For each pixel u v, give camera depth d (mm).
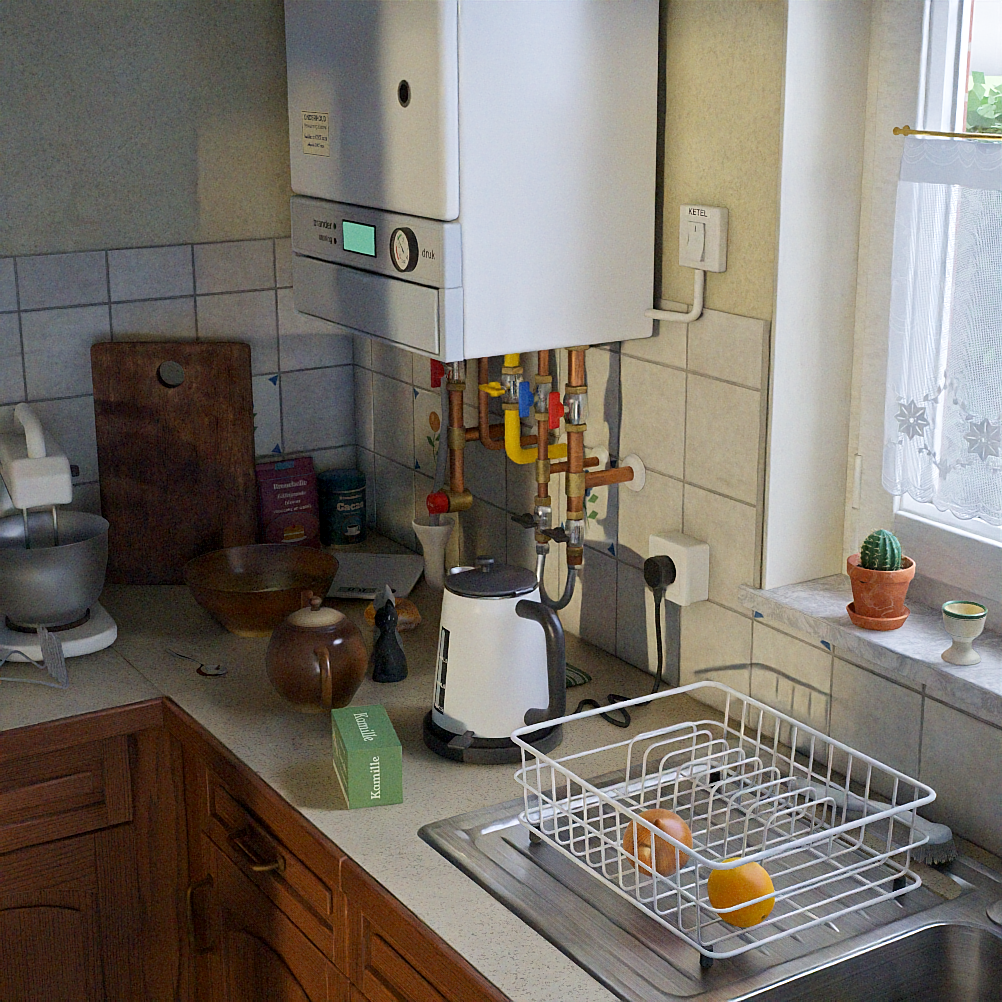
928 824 1836
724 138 2063
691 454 2206
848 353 2107
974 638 1875
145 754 2342
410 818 1941
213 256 2837
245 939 2235
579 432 2243
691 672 2278
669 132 2153
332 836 1899
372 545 2975
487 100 1997
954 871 1809
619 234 2144
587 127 2081
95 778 2308
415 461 2874
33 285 2685
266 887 2132
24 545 2560
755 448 2092
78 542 2409
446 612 2090
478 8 1963
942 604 2044
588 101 2074
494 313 2071
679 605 2280
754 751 2113
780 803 1978
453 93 1971
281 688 2227
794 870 1778
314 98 2249
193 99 2761
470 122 1992
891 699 1948
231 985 2337
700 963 1636
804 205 2013
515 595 2053
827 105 1997
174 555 2741
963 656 1875
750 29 1993
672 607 2293
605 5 2055
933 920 1710
